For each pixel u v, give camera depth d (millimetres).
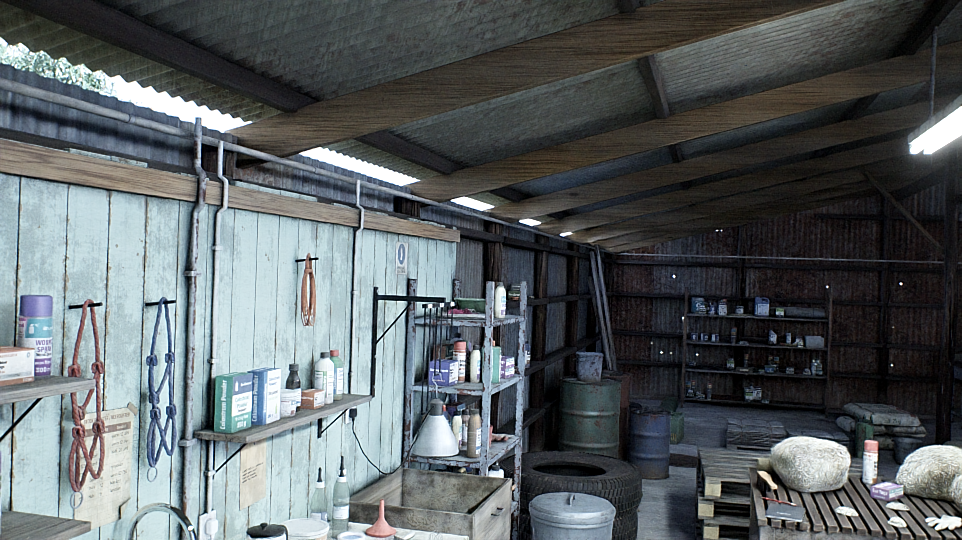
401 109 2929
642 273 13269
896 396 12284
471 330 6193
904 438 9000
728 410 12243
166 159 2716
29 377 1757
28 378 1754
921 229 8998
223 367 2729
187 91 2844
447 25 2700
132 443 2309
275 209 2971
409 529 3428
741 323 12746
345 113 2984
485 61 2850
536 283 8159
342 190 3977
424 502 4201
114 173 2171
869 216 12255
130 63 2530
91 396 2085
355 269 3666
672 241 13154
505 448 4611
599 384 7768
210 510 2651
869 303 12249
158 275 2394
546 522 4455
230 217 2739
